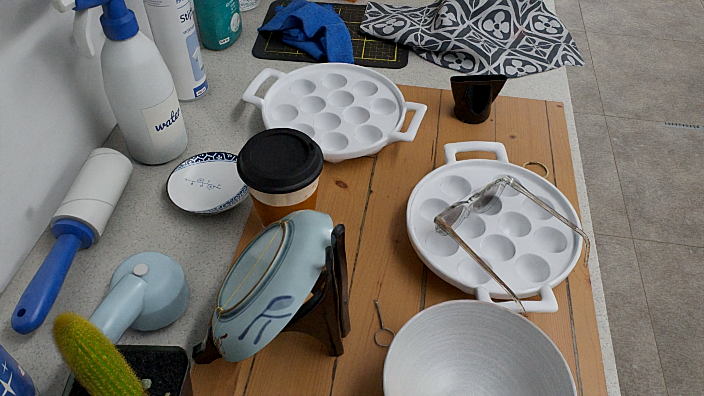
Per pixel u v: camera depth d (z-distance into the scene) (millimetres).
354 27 907
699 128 2149
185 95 766
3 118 541
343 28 860
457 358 506
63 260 553
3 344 527
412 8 946
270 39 878
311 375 510
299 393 498
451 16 862
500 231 590
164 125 652
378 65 837
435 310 480
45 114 602
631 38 2569
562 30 917
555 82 821
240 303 436
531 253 572
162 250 604
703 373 1476
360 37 887
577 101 2247
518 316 473
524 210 633
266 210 553
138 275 508
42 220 620
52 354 521
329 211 642
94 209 587
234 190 656
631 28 2627
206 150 710
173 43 706
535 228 594
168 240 613
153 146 664
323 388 502
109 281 576
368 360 520
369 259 598
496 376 497
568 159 708
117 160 634
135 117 629
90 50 553
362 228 626
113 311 480
